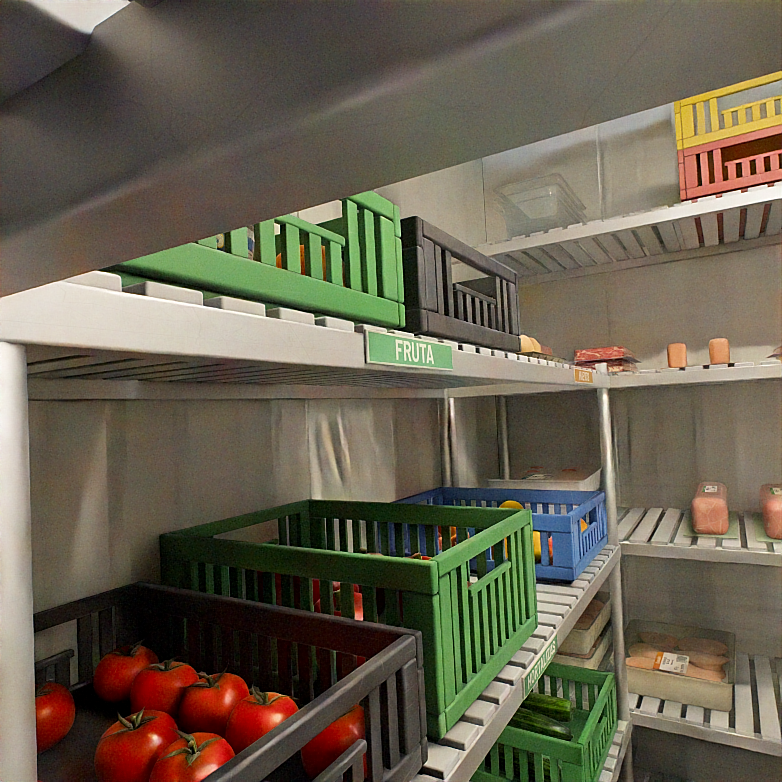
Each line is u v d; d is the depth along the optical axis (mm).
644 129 1683
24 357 221
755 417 1536
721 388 1578
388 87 59
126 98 80
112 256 111
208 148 72
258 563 640
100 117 83
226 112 69
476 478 1730
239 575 665
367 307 456
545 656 737
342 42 60
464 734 543
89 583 685
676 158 1640
